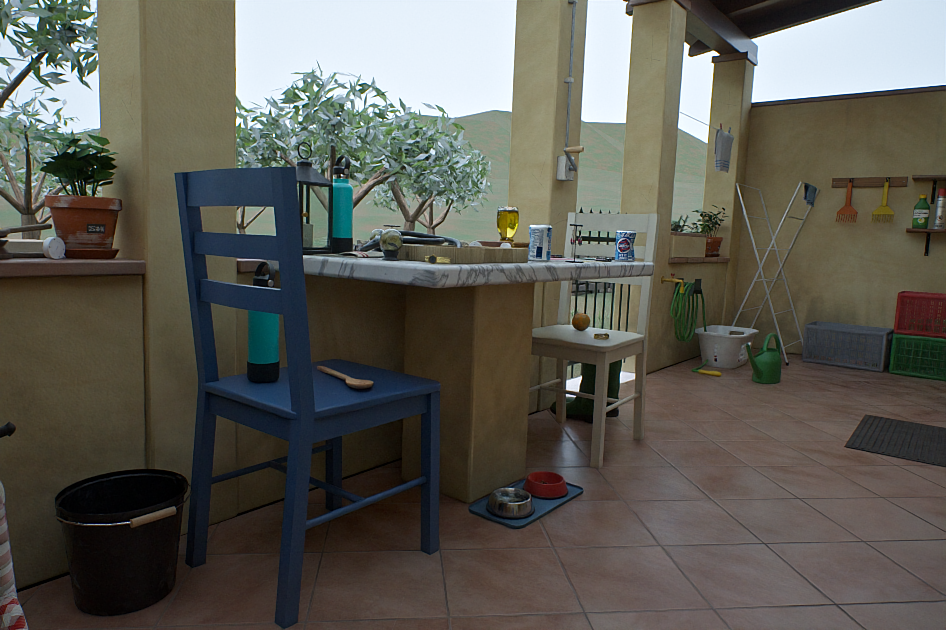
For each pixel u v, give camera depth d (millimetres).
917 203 4490
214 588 1493
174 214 1631
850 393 3797
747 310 5351
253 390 1500
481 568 1630
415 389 1581
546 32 2957
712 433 2880
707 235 4971
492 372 2033
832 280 4950
